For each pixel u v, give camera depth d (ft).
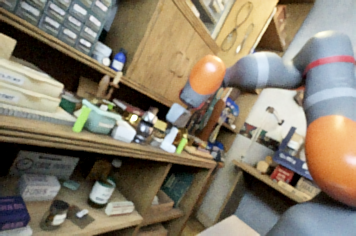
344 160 1.746
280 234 2.038
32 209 2.274
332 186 1.804
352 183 1.717
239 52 5.143
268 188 5.786
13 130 1.425
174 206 3.882
